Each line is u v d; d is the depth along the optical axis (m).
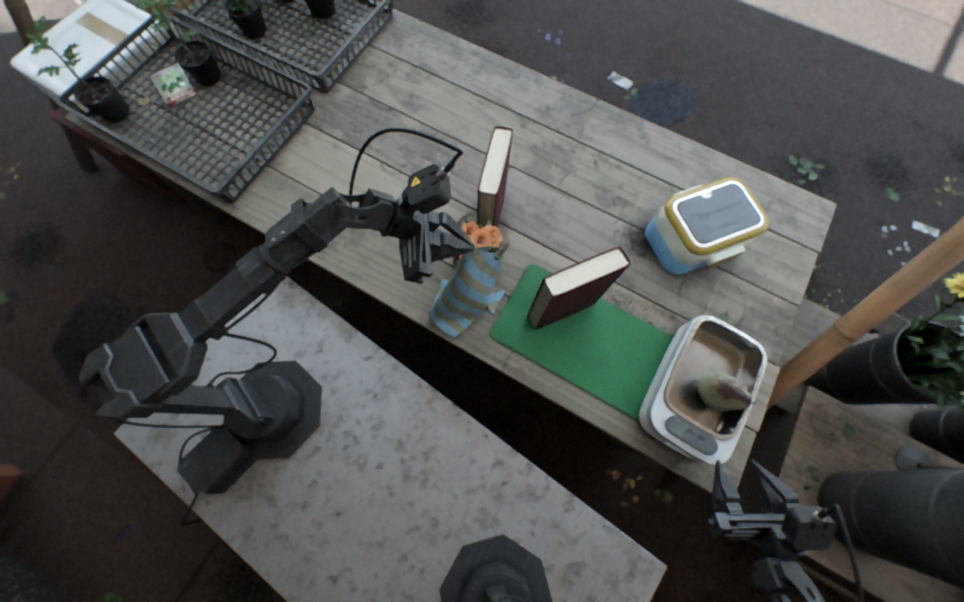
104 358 0.516
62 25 1.252
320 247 0.531
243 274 0.522
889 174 1.651
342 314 1.460
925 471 0.788
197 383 0.949
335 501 0.871
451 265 0.961
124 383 0.511
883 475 0.849
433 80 1.135
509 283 0.945
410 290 0.939
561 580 0.826
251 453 0.890
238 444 0.856
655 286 0.943
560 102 1.112
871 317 0.837
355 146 1.065
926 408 1.226
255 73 1.142
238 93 1.116
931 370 1.041
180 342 0.516
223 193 0.961
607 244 0.977
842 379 1.110
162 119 1.091
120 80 1.114
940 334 0.894
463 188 1.025
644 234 0.985
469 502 0.871
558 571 0.831
